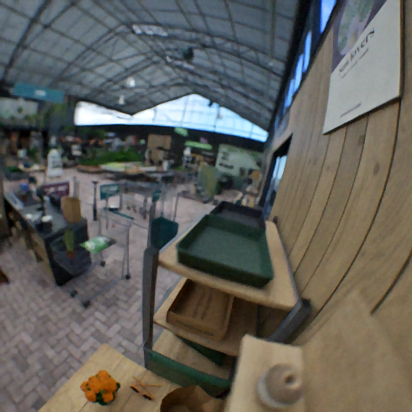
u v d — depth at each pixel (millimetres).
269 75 3742
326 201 495
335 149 479
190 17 2826
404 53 102
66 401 315
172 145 13672
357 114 315
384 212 211
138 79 8666
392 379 65
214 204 1254
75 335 1230
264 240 689
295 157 1114
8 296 1175
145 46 5720
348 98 360
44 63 4139
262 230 770
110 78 7645
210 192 7635
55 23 2491
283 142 1987
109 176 8934
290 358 271
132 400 438
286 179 1281
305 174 802
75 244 1868
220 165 12814
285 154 2515
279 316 560
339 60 386
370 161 272
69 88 7058
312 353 248
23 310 1153
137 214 4666
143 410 406
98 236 1949
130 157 11953
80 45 4198
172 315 584
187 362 699
